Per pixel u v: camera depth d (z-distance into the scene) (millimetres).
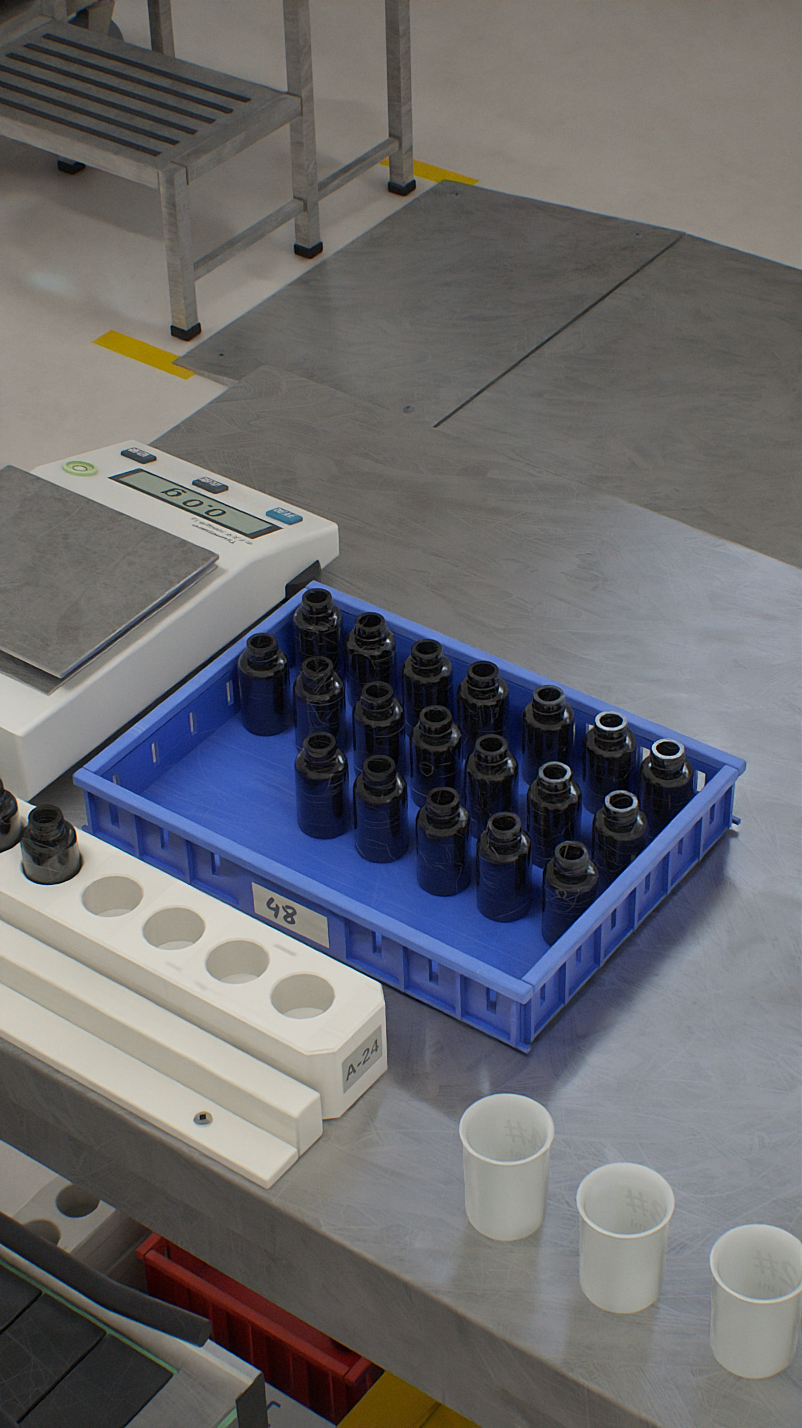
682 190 3719
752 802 1488
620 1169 1207
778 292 3412
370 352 3355
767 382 3244
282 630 1559
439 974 1351
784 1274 1185
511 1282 1229
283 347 3389
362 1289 1260
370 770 1427
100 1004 1334
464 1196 1270
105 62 3535
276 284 3541
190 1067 1308
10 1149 2358
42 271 3583
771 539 2986
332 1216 1262
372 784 1417
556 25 4150
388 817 1424
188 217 3338
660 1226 1179
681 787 1424
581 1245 1205
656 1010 1364
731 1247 1177
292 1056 1287
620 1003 1368
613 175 3759
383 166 3796
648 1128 1301
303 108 3453
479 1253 1243
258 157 3827
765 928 1409
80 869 1385
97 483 1648
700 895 1430
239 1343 1896
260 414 1815
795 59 4036
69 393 3340
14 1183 2327
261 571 1592
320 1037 1285
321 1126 1297
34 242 3646
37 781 1482
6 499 1603
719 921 1414
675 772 1424
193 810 1484
